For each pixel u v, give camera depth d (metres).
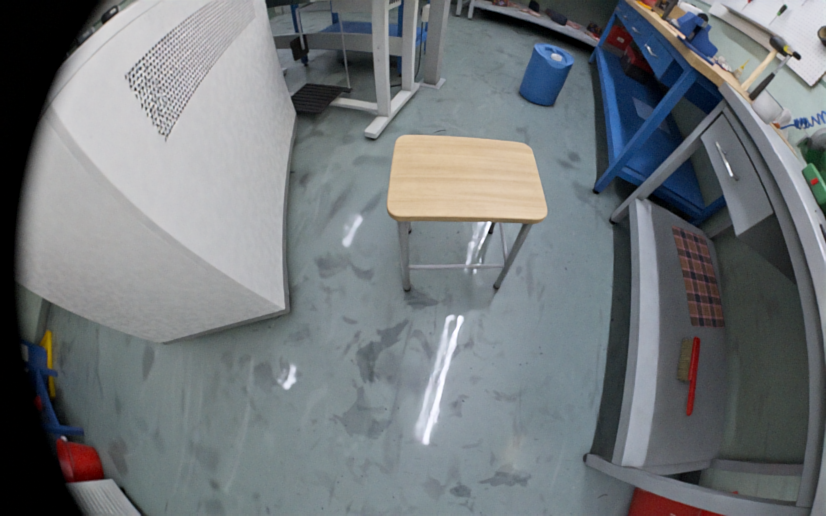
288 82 1.201
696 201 1.168
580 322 0.991
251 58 0.453
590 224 1.193
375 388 0.752
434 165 0.551
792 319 0.590
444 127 1.243
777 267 0.515
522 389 0.850
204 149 0.318
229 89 0.376
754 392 0.660
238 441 0.544
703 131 0.651
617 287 1.092
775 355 0.624
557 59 1.218
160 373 0.501
